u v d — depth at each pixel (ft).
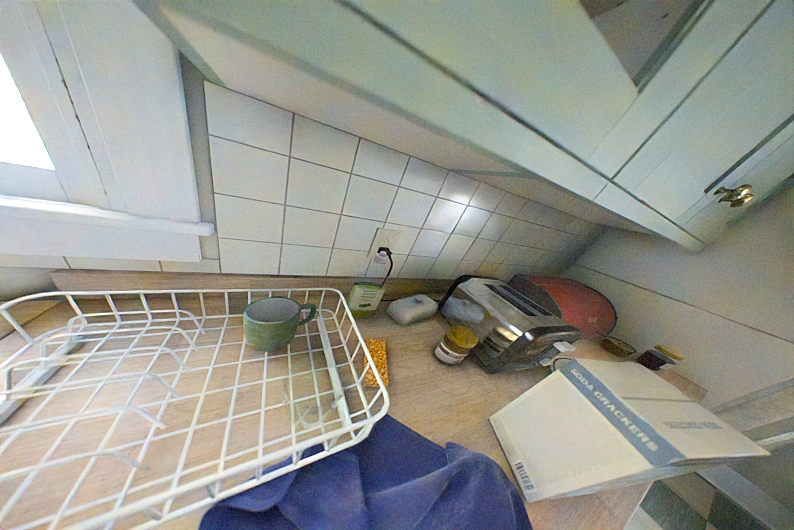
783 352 1.818
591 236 3.236
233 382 1.030
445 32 0.374
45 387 0.643
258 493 0.682
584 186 0.794
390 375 1.298
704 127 0.867
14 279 1.137
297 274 1.742
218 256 1.441
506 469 0.973
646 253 2.546
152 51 0.812
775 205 1.900
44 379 0.846
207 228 1.222
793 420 3.274
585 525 0.855
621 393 0.724
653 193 1.022
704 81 0.671
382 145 1.352
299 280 1.730
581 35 0.456
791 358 1.788
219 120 1.018
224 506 0.668
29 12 0.712
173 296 1.124
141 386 0.920
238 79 0.795
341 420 0.946
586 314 2.253
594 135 0.651
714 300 2.125
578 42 0.463
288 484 0.713
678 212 1.287
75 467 0.671
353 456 0.859
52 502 0.603
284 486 0.707
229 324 1.354
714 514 3.310
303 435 0.900
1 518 0.531
